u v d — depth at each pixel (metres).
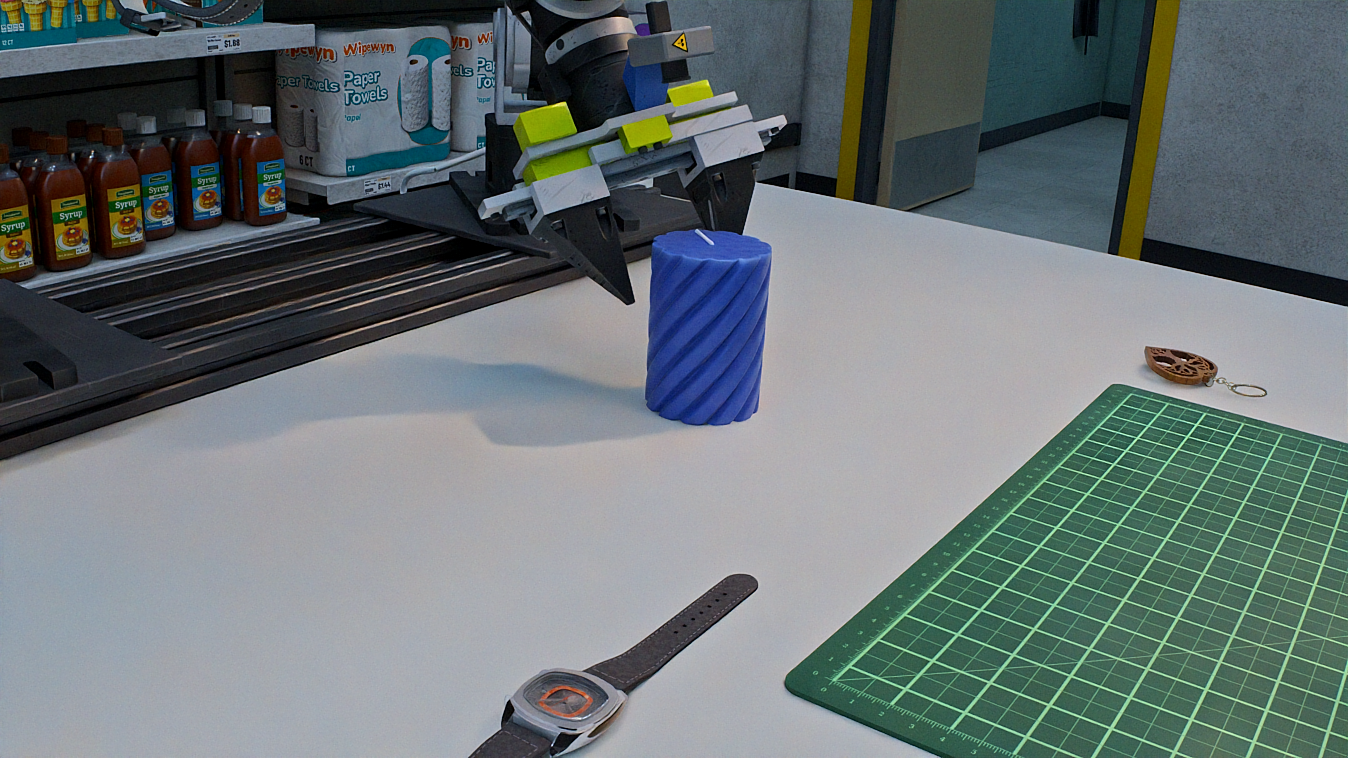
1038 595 0.538
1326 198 3.535
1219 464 0.687
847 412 0.742
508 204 0.700
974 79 4.978
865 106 4.349
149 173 2.022
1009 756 0.427
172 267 0.854
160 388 0.686
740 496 0.626
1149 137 3.803
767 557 0.566
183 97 2.313
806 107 4.495
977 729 0.442
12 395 0.596
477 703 0.448
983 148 6.248
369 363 0.778
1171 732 0.442
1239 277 3.753
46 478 0.596
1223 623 0.519
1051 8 6.688
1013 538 0.589
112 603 0.492
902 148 4.524
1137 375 0.835
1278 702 0.461
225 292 0.804
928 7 4.427
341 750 0.416
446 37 2.453
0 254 1.769
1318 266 3.601
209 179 2.127
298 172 2.365
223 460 0.630
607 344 0.836
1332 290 3.592
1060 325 0.936
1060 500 0.632
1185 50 3.666
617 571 0.547
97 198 1.907
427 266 0.953
